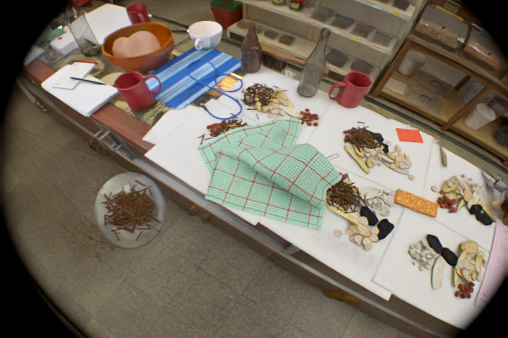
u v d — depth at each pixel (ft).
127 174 1.818
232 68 2.605
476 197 1.950
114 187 1.784
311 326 3.916
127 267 4.182
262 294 4.150
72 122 3.710
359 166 2.067
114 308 3.788
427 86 6.973
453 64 4.989
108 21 3.027
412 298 1.533
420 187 2.003
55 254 4.126
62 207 4.629
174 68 2.548
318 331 3.877
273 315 3.978
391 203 1.873
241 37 7.777
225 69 2.588
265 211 1.789
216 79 2.495
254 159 1.788
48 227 4.377
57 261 4.064
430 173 2.088
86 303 3.757
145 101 2.156
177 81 2.443
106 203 1.676
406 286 1.576
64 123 4.868
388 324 3.697
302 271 3.170
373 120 2.364
